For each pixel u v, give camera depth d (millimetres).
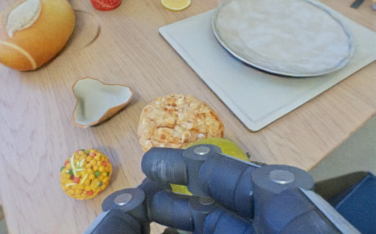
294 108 277
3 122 261
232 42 324
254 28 356
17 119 264
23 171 230
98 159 203
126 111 275
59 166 234
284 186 66
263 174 73
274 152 249
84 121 249
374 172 691
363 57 332
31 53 280
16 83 295
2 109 272
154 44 346
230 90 289
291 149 252
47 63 317
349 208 777
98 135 255
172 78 308
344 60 303
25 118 265
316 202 58
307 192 62
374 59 332
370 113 283
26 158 238
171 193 112
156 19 382
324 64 302
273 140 258
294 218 55
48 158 238
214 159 88
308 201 58
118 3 393
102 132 258
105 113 247
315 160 245
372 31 370
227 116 275
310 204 57
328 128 269
